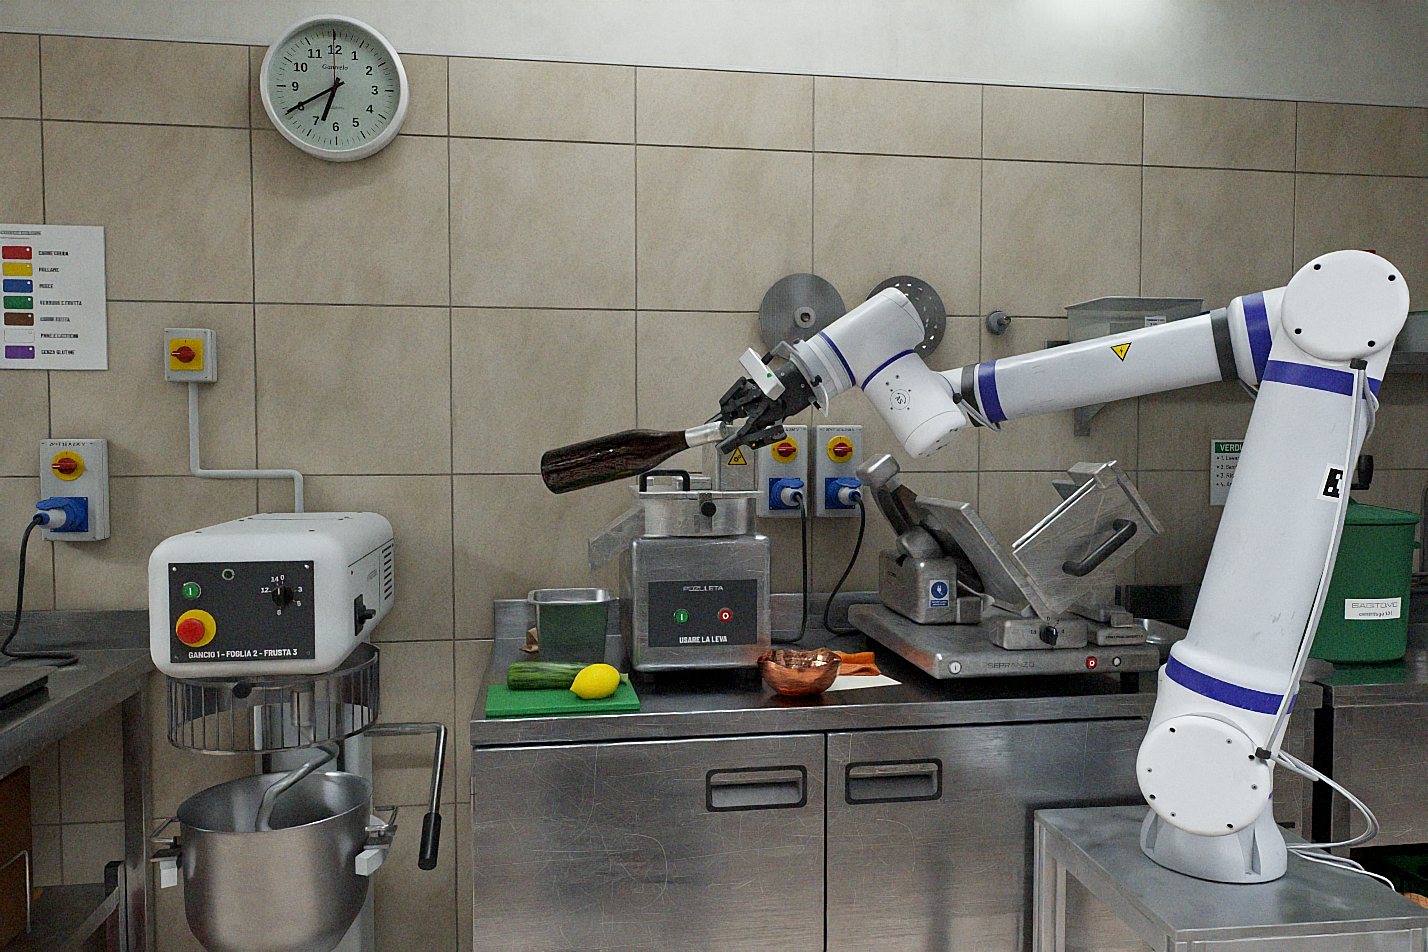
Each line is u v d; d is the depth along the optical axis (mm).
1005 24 2475
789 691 1782
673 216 2368
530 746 1662
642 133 2350
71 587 2210
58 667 2038
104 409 2205
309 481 2273
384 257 2277
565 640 1910
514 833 1659
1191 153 2552
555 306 2337
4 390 2174
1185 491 2587
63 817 2226
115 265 2196
